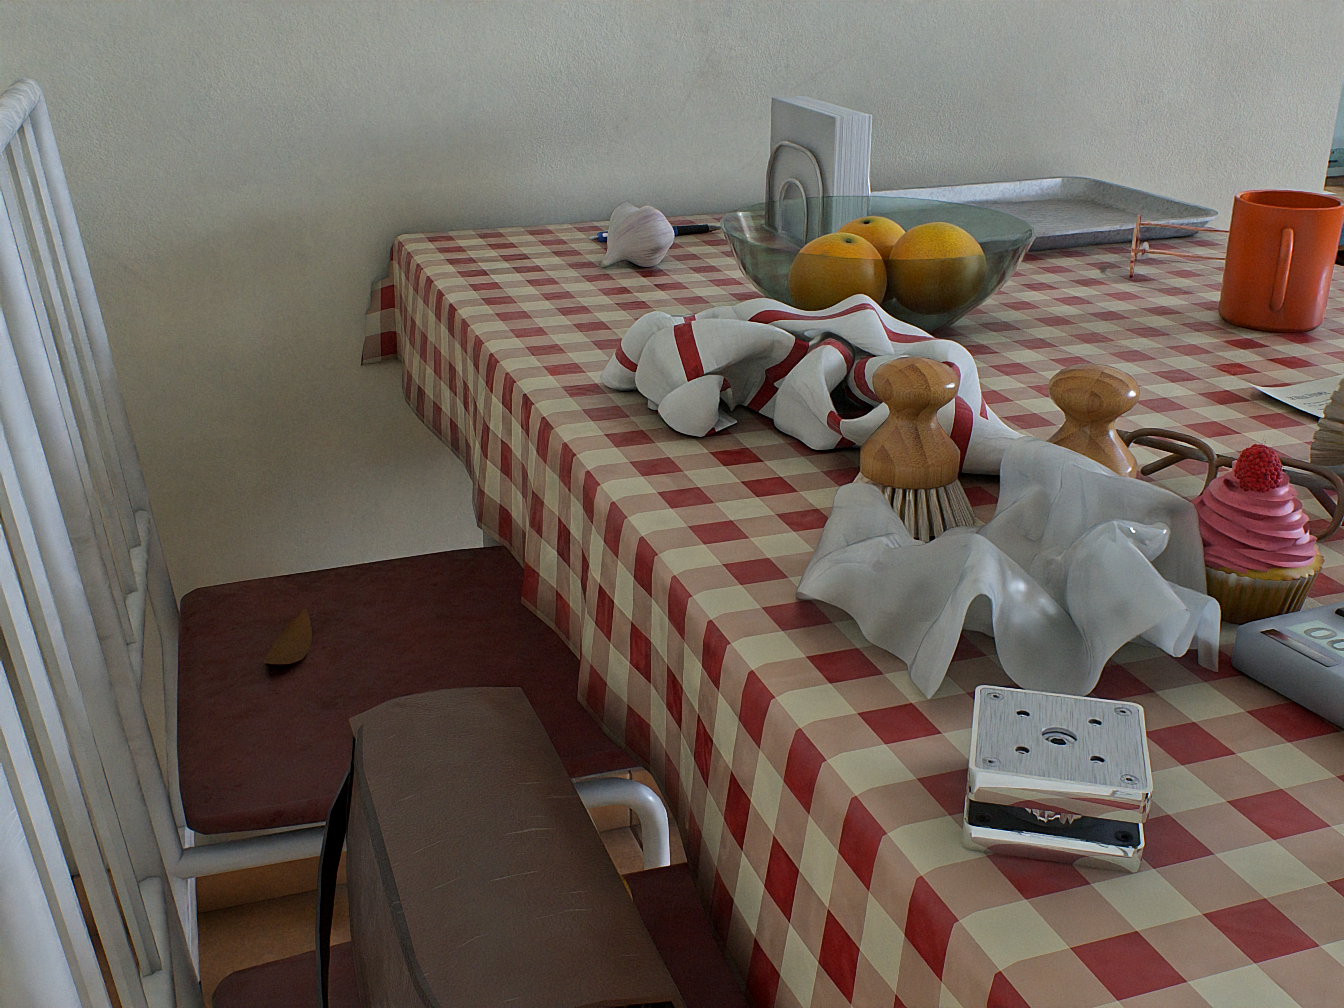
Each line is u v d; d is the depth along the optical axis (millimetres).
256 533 1515
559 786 698
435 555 1389
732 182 1550
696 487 807
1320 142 1790
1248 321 1111
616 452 858
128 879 704
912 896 489
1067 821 491
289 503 1515
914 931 489
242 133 1368
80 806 586
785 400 875
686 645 690
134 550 1203
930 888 482
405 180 1434
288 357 1459
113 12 1294
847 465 840
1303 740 565
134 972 623
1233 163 1758
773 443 874
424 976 581
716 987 848
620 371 950
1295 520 647
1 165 911
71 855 1577
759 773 604
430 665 1196
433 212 1455
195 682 1191
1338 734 569
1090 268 1301
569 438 883
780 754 585
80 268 1190
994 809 503
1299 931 459
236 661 1213
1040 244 1356
